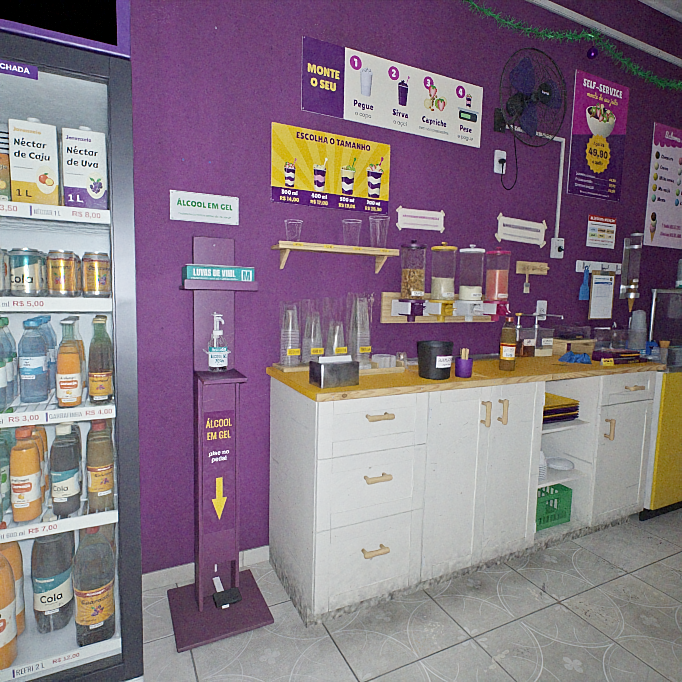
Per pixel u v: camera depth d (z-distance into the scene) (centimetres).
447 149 231.0
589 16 266.1
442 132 227.9
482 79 236.3
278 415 190.6
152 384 179.7
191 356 185.3
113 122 108.1
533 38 248.9
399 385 165.9
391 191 219.0
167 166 174.2
